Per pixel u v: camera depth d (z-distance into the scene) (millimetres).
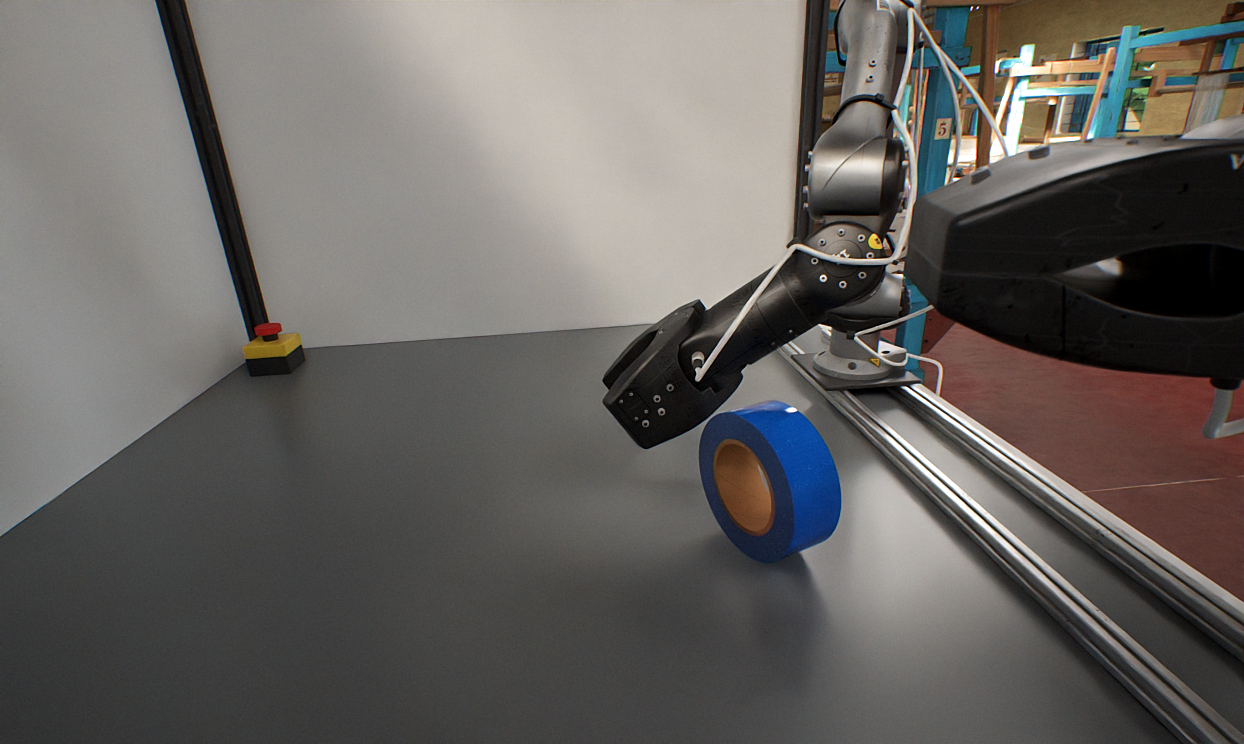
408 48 1004
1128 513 1939
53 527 632
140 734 399
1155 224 161
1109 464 2214
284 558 565
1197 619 437
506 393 911
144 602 518
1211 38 4997
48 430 686
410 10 985
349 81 1014
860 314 820
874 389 860
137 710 417
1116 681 401
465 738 385
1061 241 170
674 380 538
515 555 553
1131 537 504
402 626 478
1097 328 174
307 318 1148
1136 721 374
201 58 985
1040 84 6299
